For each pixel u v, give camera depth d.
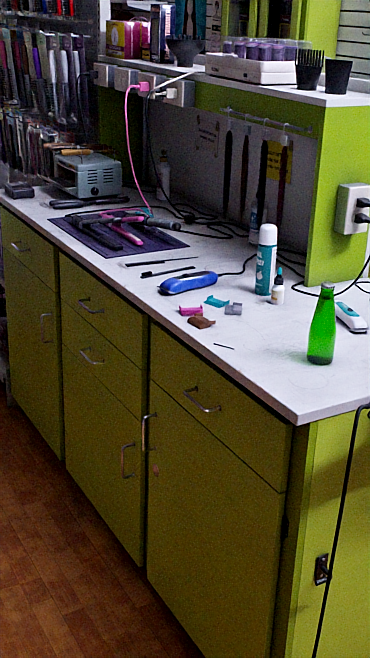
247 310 1.812
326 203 1.901
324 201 1.896
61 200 2.630
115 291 2.035
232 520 1.663
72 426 2.500
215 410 1.622
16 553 2.360
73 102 2.947
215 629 1.824
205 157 2.647
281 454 1.453
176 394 1.800
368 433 1.482
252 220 2.252
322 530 1.518
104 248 2.203
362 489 1.534
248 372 1.510
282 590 1.569
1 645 2.026
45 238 2.452
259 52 2.036
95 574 2.286
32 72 3.141
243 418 1.552
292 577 1.528
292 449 1.454
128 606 2.171
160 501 1.982
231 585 1.716
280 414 1.460
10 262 2.810
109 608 2.162
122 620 2.122
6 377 3.128
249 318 1.767
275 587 1.578
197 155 2.691
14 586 2.228
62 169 2.816
